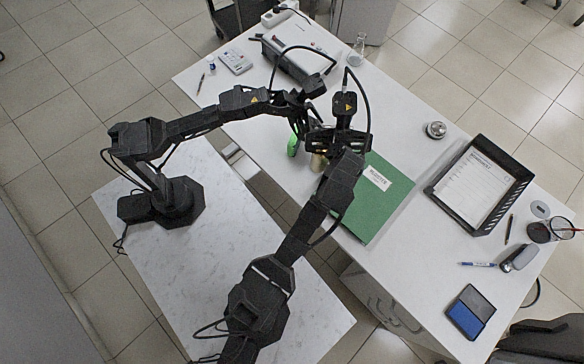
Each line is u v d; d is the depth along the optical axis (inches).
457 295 35.53
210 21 93.75
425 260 37.07
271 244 37.95
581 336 34.47
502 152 41.41
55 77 82.39
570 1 105.03
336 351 58.15
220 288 35.58
